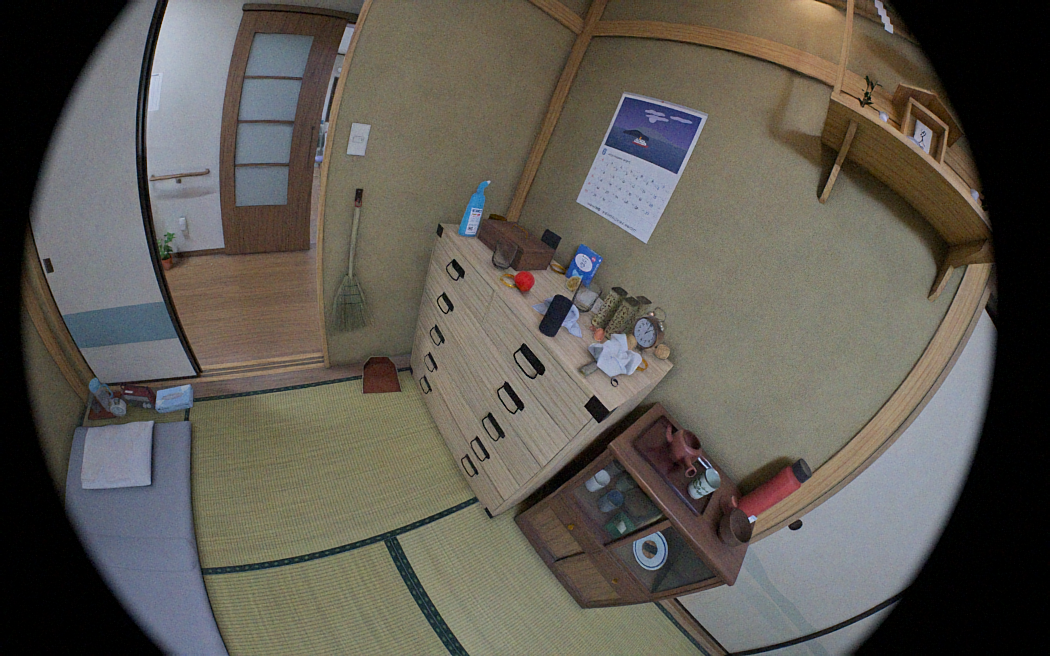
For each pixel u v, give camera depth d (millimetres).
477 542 932
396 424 1283
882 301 298
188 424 673
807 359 492
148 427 476
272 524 640
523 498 1058
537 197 1276
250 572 436
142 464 356
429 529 918
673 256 819
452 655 486
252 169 1458
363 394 1342
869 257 323
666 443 710
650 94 762
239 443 810
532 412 767
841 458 354
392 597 625
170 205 1094
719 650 445
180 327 744
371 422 1234
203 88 810
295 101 1359
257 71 1017
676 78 669
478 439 1025
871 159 232
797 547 417
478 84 913
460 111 960
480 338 943
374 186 979
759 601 441
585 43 896
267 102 1224
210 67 747
